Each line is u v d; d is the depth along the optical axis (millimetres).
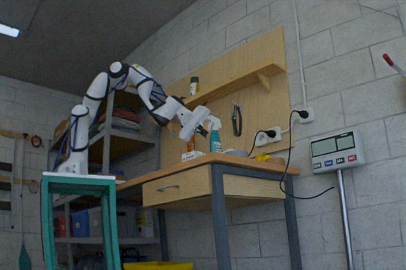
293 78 1827
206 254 1994
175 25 2584
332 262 1568
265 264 1758
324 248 1600
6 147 2419
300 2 1890
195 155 1328
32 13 1768
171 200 1318
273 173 1566
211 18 2315
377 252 1467
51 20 1997
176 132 2271
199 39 2342
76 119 1269
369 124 1571
